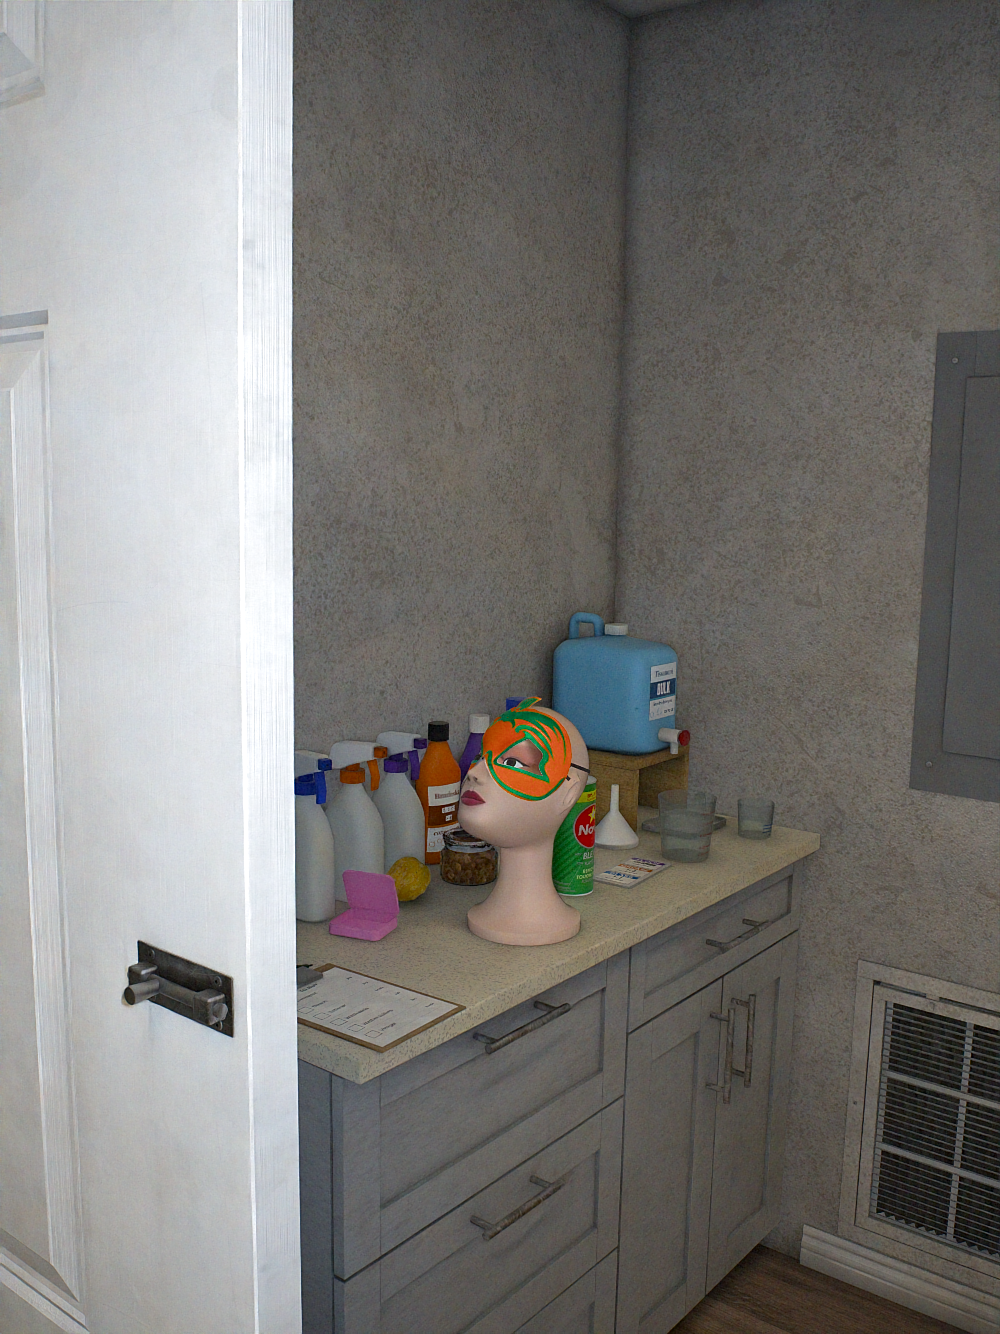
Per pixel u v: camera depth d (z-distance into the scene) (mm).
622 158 2440
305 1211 1452
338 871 1874
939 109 2070
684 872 2053
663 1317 2077
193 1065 690
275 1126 677
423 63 1979
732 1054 2069
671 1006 1986
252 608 627
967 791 2163
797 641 2338
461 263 2102
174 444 643
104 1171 761
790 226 2258
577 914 1789
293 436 1851
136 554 673
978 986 2188
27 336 726
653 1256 2039
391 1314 1512
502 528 2265
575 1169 1815
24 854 780
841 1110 2379
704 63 2327
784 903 2292
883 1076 2327
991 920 2163
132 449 665
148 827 692
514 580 2309
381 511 2015
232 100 590
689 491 2447
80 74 662
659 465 2482
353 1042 1405
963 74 2039
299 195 1809
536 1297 1755
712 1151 2151
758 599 2379
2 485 751
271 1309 689
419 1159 1524
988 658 2112
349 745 1856
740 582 2399
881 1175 2337
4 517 753
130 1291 759
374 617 2028
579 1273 1842
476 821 1680
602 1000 1818
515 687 2346
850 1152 2372
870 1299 2345
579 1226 1842
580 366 2402
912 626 2198
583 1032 1791
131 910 711
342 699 1990
